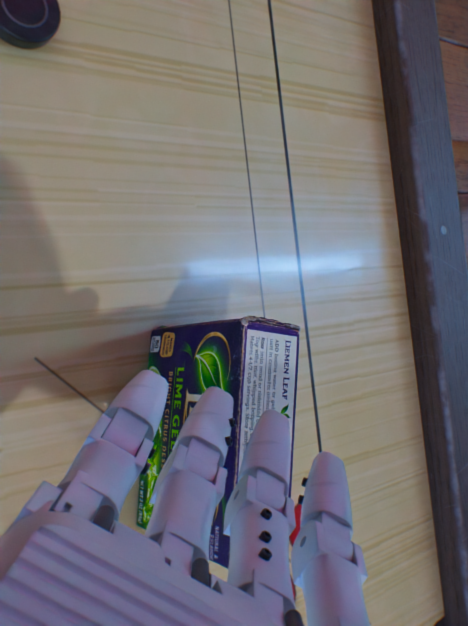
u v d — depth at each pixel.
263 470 0.162
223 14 0.316
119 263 0.268
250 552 0.128
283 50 0.339
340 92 0.364
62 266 0.253
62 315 0.251
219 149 0.307
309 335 0.332
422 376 0.379
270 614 0.110
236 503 0.151
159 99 0.288
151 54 0.288
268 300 0.317
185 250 0.289
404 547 0.362
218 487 0.143
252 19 0.328
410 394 0.378
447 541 0.373
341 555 0.149
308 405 0.327
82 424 0.252
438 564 0.380
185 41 0.300
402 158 0.379
